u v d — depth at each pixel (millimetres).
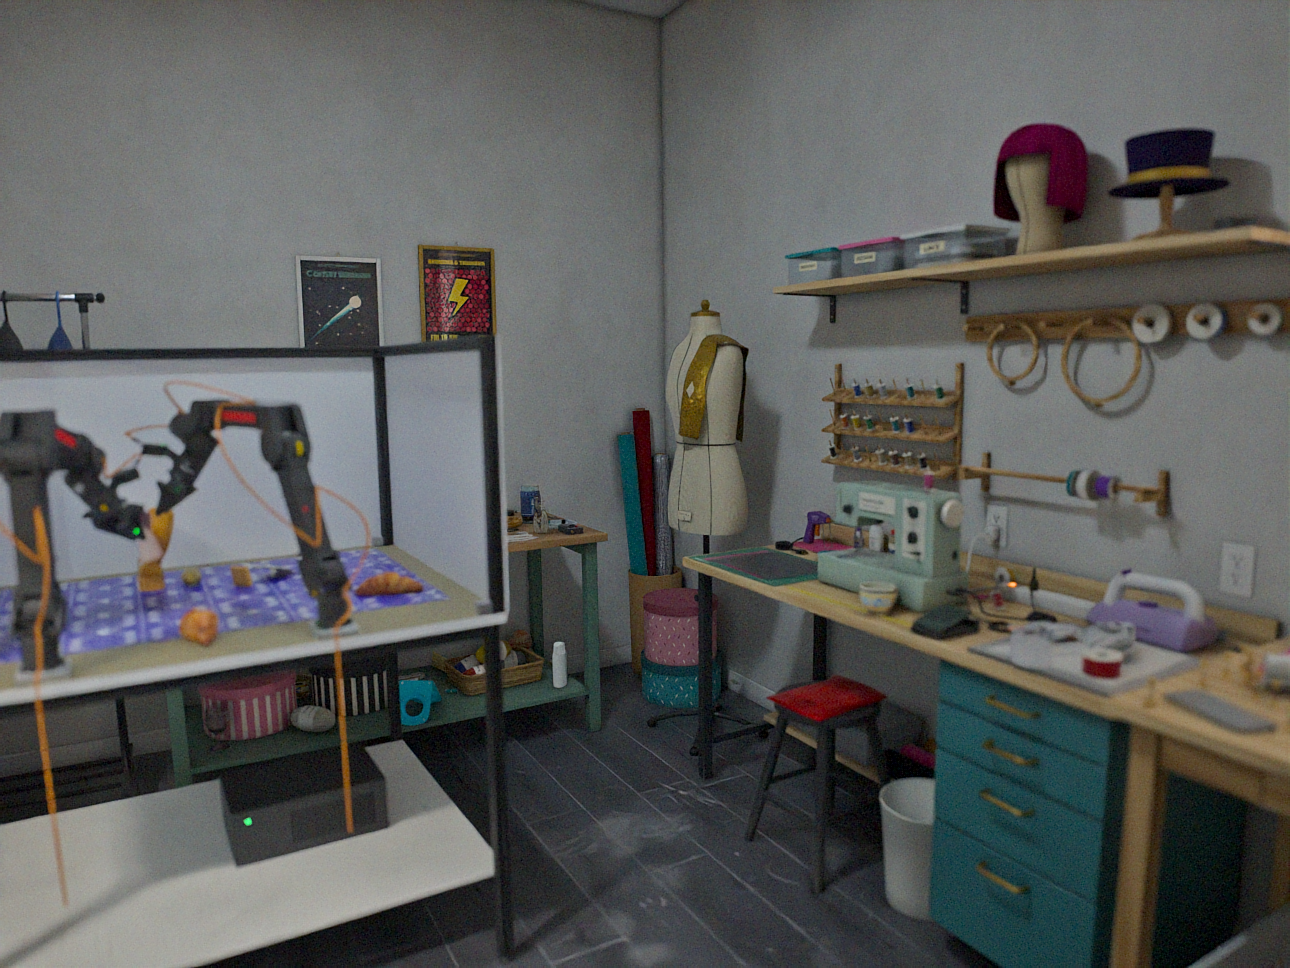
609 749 3171
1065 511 2304
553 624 3907
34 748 2969
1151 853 1465
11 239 2789
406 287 3438
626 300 3916
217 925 1791
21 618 1485
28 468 1468
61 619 1510
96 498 1774
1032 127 2059
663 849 2501
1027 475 2292
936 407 2664
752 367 3461
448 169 3468
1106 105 2112
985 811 1876
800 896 2264
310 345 3280
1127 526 2154
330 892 1914
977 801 1894
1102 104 2121
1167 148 1787
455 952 2055
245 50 3066
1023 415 2396
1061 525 2317
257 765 2238
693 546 3942
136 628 1803
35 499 1477
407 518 2512
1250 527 1899
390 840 2132
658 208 3946
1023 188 2094
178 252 3035
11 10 2716
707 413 3034
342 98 3245
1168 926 1799
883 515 2307
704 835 2574
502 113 3550
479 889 2312
